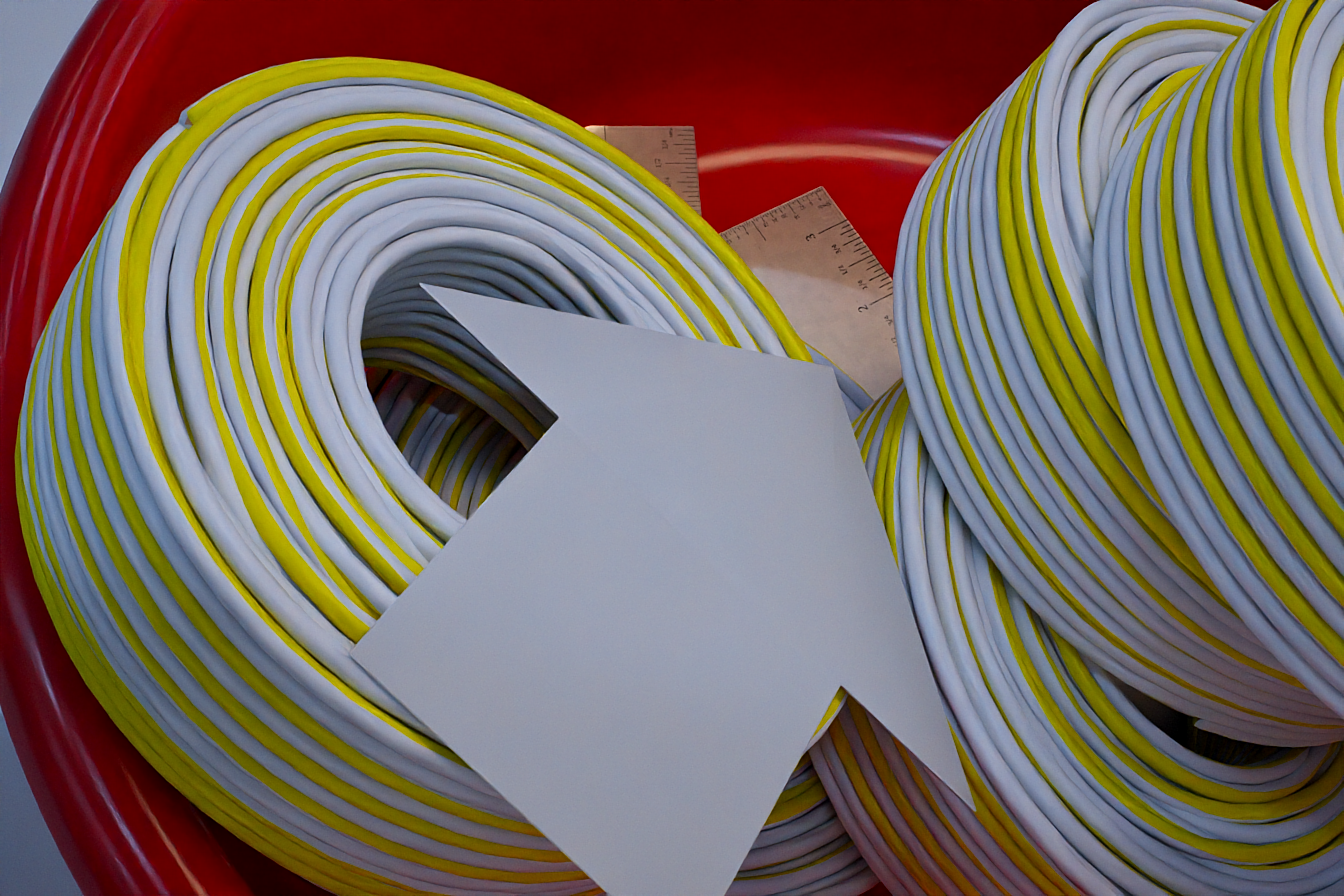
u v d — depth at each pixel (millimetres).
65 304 319
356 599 294
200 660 289
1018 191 360
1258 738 382
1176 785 379
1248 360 309
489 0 483
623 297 366
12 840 445
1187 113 341
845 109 556
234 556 281
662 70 538
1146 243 333
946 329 372
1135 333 333
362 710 282
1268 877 377
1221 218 316
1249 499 314
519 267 363
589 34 515
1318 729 380
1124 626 361
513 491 319
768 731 323
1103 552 353
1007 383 360
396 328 370
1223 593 323
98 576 299
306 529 294
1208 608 349
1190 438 321
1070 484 352
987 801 356
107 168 372
